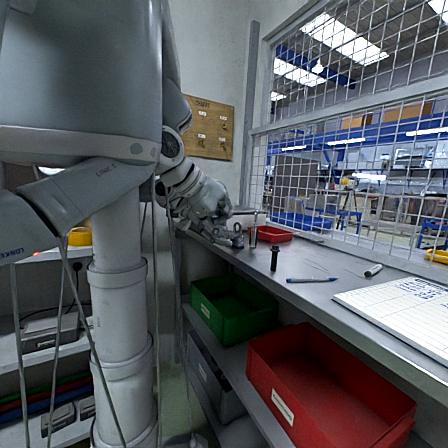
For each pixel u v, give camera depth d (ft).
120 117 0.897
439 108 28.631
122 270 1.584
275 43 3.734
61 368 3.791
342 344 2.857
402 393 2.103
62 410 3.114
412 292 1.627
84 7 0.760
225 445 3.024
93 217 1.498
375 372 2.313
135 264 1.659
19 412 3.119
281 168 18.126
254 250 2.523
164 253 4.271
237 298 4.478
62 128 0.879
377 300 1.478
